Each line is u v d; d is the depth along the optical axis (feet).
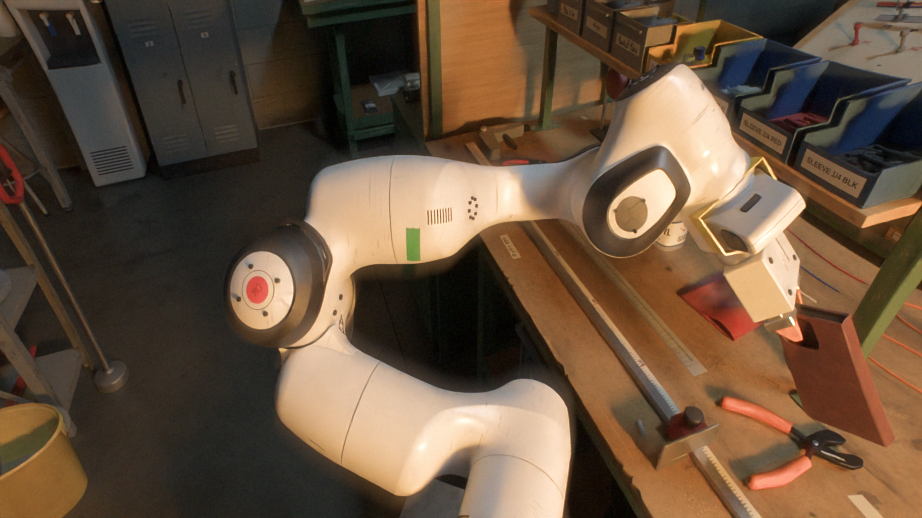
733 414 2.740
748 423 2.697
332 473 5.896
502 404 1.956
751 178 1.767
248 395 6.739
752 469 2.510
